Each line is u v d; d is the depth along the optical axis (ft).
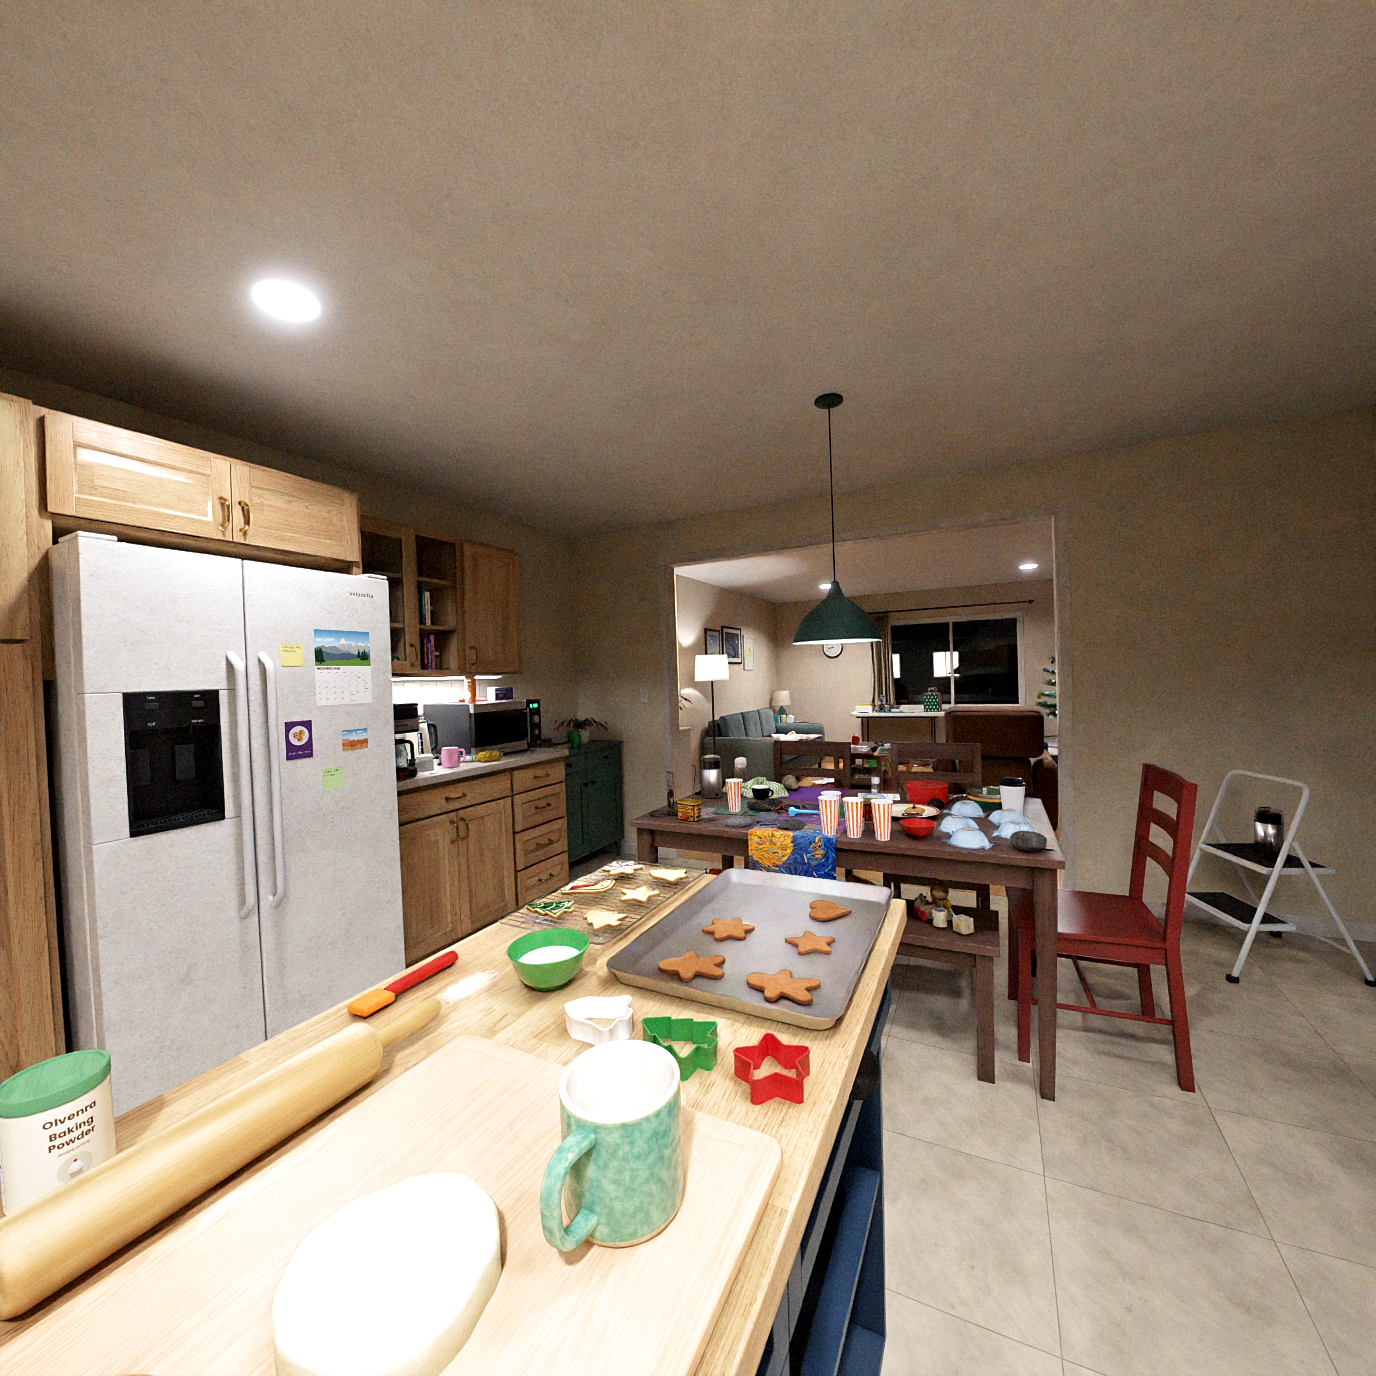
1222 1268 4.025
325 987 6.712
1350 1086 5.690
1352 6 3.150
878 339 6.464
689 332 6.223
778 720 28.176
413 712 8.564
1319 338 6.601
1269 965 8.064
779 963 2.687
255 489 6.767
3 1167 1.441
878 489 11.646
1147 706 9.778
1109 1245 4.245
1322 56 3.432
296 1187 1.487
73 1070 1.574
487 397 7.487
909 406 8.152
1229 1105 5.544
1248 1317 3.700
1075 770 10.275
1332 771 8.746
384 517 10.386
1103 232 4.906
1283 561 8.935
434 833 8.757
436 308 5.657
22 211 4.243
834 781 21.247
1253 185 4.417
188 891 5.573
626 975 2.491
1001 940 9.201
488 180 4.215
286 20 3.105
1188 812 5.707
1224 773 9.339
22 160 3.829
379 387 7.119
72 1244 1.248
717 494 11.875
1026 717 13.989
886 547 17.543
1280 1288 3.863
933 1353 3.609
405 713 8.445
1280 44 3.365
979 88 3.634
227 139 3.783
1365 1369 3.363
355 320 5.785
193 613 5.669
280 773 6.349
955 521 11.000
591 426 8.471
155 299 5.315
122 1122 1.784
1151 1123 5.380
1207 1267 4.039
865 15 3.200
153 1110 1.836
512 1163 1.552
